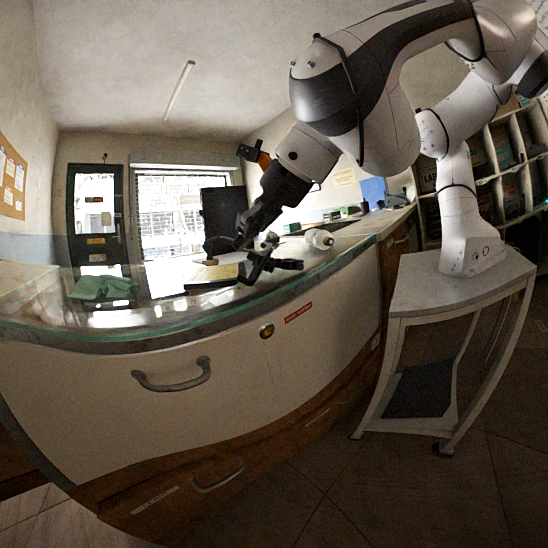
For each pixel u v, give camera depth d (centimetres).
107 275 29.7
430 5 6.5
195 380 12.8
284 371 23.6
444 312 17.8
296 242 82.7
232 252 69.0
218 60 166.5
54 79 98.0
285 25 133.6
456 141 26.2
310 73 12.4
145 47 125.6
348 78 10.7
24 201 82.0
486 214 82.0
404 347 68.7
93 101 164.3
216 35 135.3
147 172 276.6
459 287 19.8
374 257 52.6
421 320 20.6
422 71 128.9
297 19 127.2
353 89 10.8
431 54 115.3
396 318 24.1
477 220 23.6
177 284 235.2
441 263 30.7
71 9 41.6
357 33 10.6
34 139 102.1
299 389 23.7
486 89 15.6
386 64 10.1
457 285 20.9
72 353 6.7
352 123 13.2
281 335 25.7
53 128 154.6
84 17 60.5
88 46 92.6
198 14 109.3
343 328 35.9
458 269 24.2
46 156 142.4
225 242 68.6
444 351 39.5
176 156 279.6
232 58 167.3
